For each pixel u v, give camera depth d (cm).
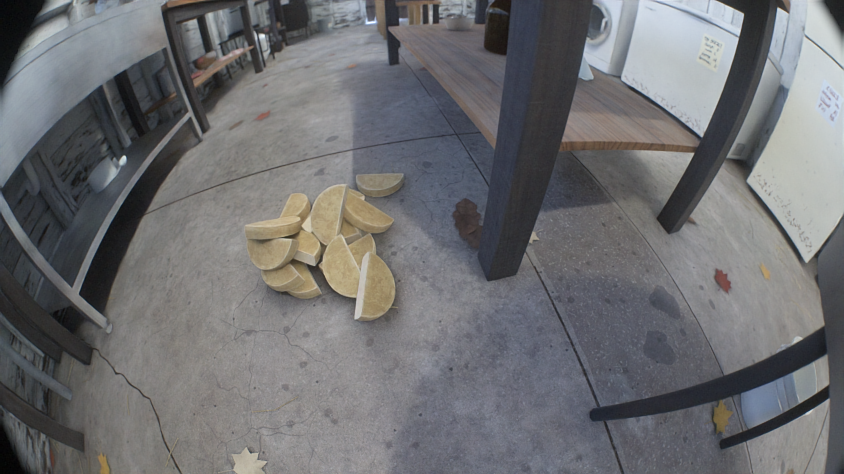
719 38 70.4
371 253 55.8
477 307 55.5
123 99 77.0
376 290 52.6
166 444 32.5
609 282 58.6
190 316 52.2
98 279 57.0
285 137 102.9
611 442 37.3
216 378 43.9
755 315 48.0
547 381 45.7
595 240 66.5
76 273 34.8
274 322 52.8
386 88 132.6
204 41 152.8
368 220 62.1
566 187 79.8
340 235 56.4
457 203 73.5
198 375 43.7
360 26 360.9
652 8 105.7
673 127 55.8
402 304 56.0
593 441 37.8
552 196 76.7
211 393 41.8
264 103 136.4
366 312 49.2
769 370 11.5
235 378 44.6
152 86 109.4
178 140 123.0
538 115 30.8
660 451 34.0
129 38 39.5
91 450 20.9
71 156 50.4
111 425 29.2
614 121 51.5
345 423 41.5
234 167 91.6
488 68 70.2
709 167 48.0
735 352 42.8
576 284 58.4
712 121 42.5
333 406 43.2
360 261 59.2
